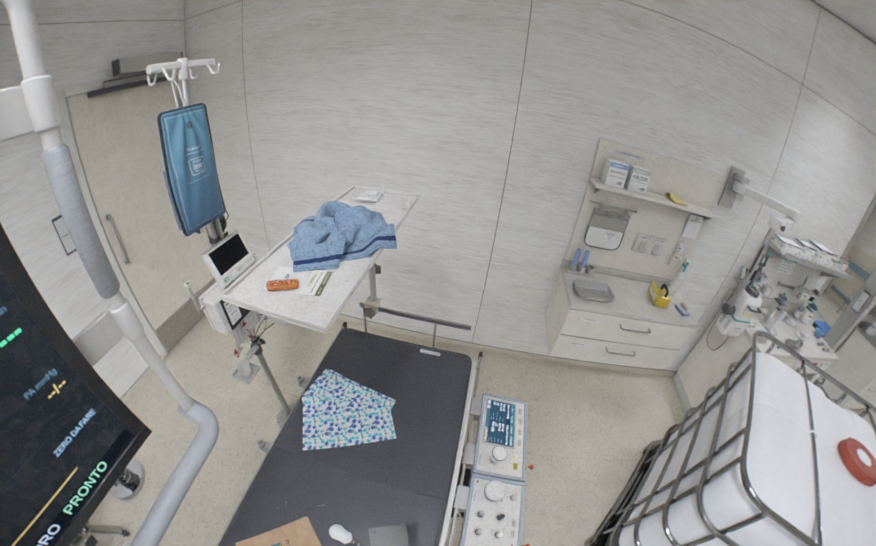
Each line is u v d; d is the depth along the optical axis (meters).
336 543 0.604
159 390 1.632
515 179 1.656
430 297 2.231
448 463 0.858
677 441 1.164
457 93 1.474
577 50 1.226
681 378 1.999
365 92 1.556
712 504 0.562
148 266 1.698
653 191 1.477
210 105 1.747
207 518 1.048
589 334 1.614
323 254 0.740
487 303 2.153
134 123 1.344
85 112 0.968
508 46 1.294
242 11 1.360
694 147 1.297
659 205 1.507
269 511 0.641
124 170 1.364
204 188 0.774
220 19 1.393
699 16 0.930
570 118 1.414
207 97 1.716
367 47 1.418
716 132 1.212
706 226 1.495
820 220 1.168
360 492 0.748
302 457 0.813
